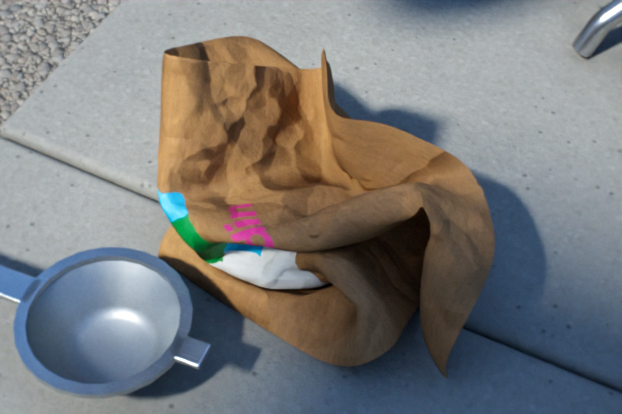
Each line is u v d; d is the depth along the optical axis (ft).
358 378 1.585
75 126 1.907
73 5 5.787
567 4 2.095
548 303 1.662
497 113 1.913
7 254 1.733
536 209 1.777
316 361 1.604
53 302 1.591
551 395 1.562
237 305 1.643
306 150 1.685
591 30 1.953
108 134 1.893
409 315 1.602
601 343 1.615
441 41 2.031
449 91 1.948
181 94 1.553
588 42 1.963
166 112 1.567
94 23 5.691
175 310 1.570
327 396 1.567
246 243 1.524
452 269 1.462
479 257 1.463
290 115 1.669
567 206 1.780
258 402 1.562
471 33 2.044
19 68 5.488
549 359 1.615
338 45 2.027
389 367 1.596
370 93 1.947
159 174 1.585
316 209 1.579
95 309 1.629
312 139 1.691
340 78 1.972
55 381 1.471
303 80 1.691
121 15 2.089
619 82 1.960
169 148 1.571
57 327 1.591
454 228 1.456
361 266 1.556
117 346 1.611
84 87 1.967
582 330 1.630
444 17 2.073
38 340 1.550
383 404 1.557
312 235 1.510
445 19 2.069
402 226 1.660
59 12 5.753
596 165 1.835
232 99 1.586
